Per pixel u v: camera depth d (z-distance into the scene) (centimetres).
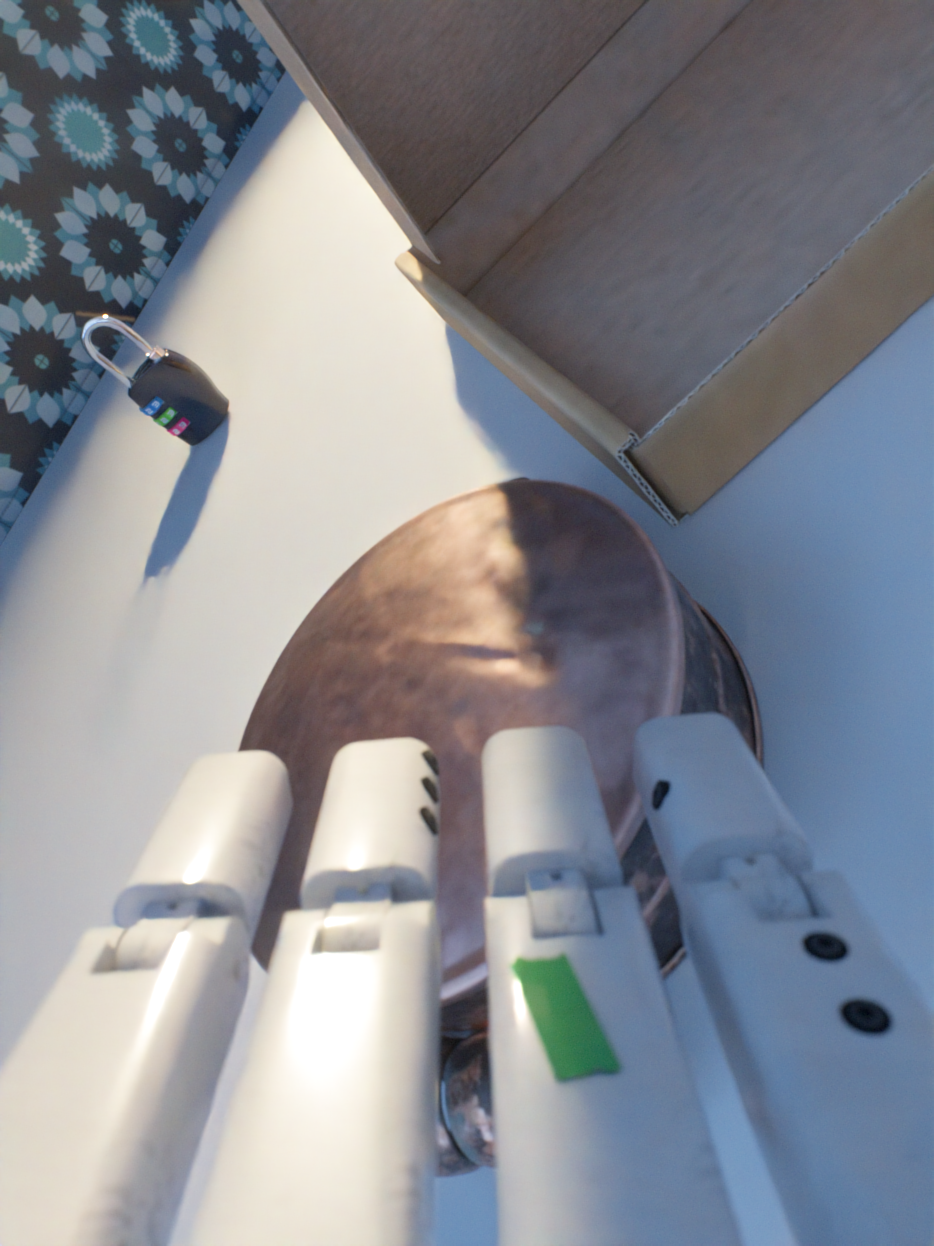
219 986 8.2
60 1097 6.6
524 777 10.5
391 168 26.5
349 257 41.5
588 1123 6.0
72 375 57.9
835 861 14.1
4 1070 7.0
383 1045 6.8
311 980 7.6
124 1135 6.3
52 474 54.8
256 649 28.8
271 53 71.1
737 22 29.4
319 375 36.7
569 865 9.2
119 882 26.9
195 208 65.3
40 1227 5.7
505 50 25.9
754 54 27.7
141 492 43.1
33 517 52.6
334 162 50.6
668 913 14.4
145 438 46.9
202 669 30.3
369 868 9.2
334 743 16.8
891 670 15.1
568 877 9.1
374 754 11.3
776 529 18.2
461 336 30.7
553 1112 6.1
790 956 7.3
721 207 24.7
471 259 31.1
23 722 37.8
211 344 47.9
